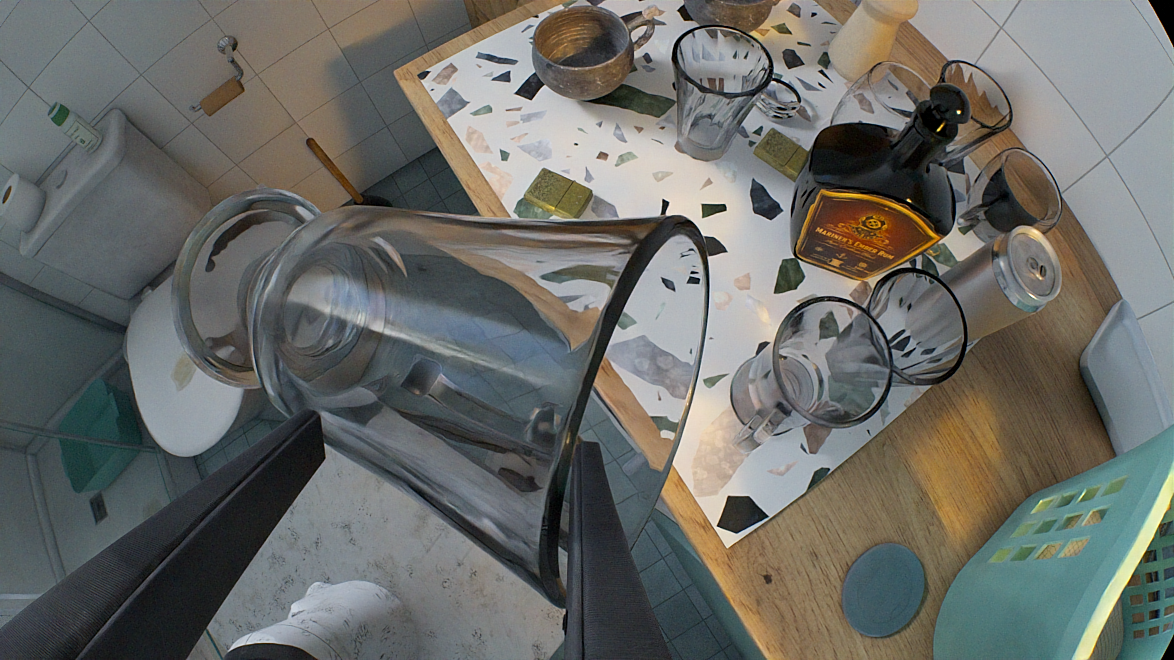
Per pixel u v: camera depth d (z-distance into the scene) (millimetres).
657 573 1219
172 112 905
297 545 589
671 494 415
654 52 530
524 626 550
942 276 375
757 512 403
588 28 497
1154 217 323
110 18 616
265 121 1108
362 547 585
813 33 529
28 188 666
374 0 999
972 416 407
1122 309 405
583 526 73
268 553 588
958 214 457
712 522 404
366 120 1317
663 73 521
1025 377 410
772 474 410
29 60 520
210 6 762
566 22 486
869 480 403
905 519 391
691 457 419
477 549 577
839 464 407
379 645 483
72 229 775
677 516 411
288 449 84
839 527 396
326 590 546
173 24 736
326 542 589
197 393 938
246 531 70
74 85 662
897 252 370
